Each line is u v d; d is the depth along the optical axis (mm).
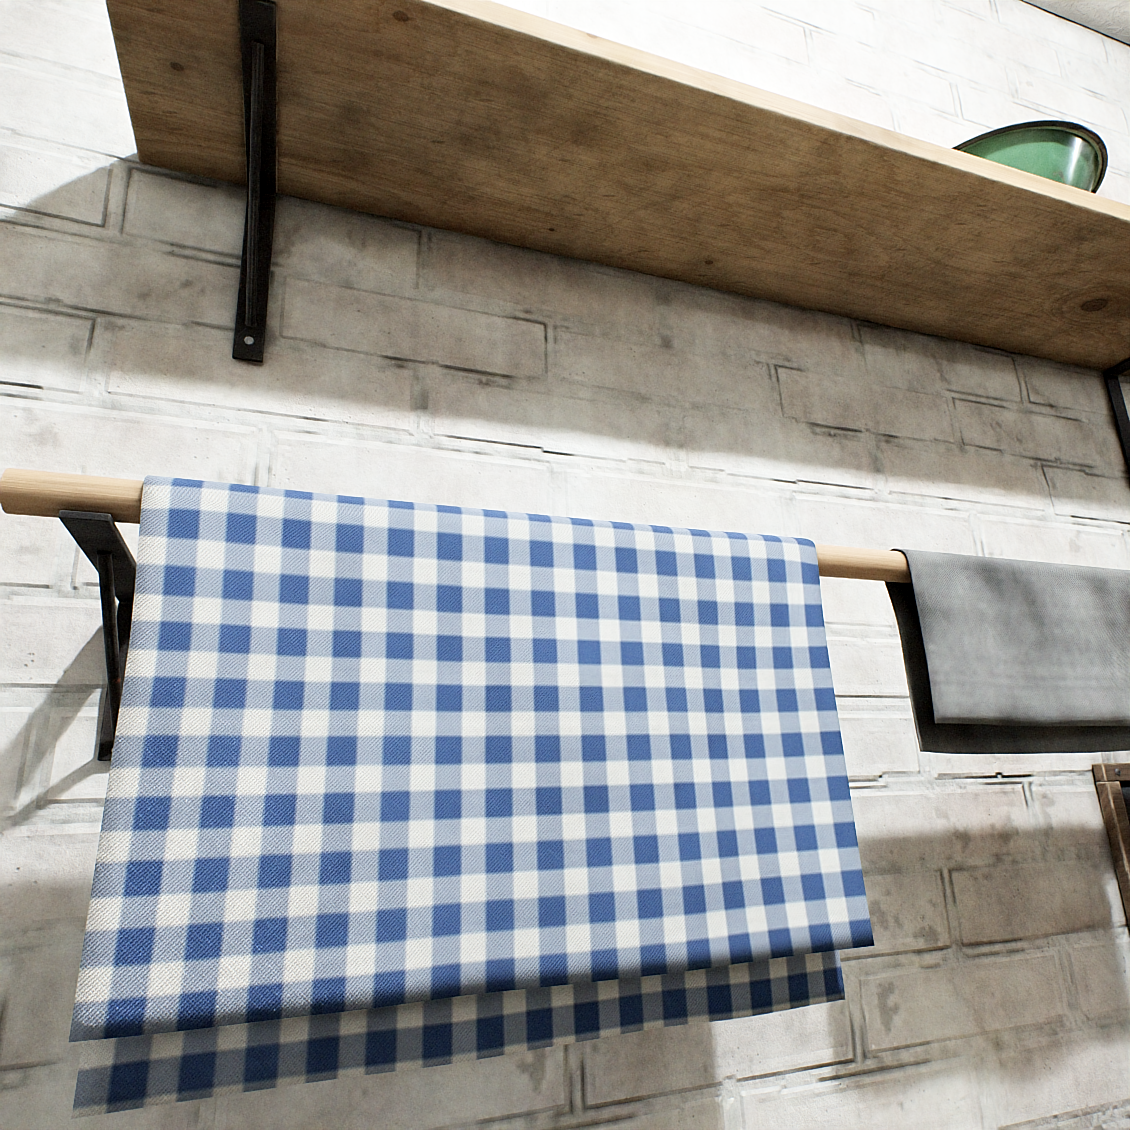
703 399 826
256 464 642
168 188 684
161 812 385
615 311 817
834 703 541
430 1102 557
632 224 767
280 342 680
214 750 401
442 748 445
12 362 599
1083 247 827
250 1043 398
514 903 434
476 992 416
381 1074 551
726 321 867
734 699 521
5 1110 479
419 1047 420
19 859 515
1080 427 1033
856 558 593
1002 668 610
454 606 470
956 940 747
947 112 1135
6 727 534
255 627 426
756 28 1031
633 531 528
